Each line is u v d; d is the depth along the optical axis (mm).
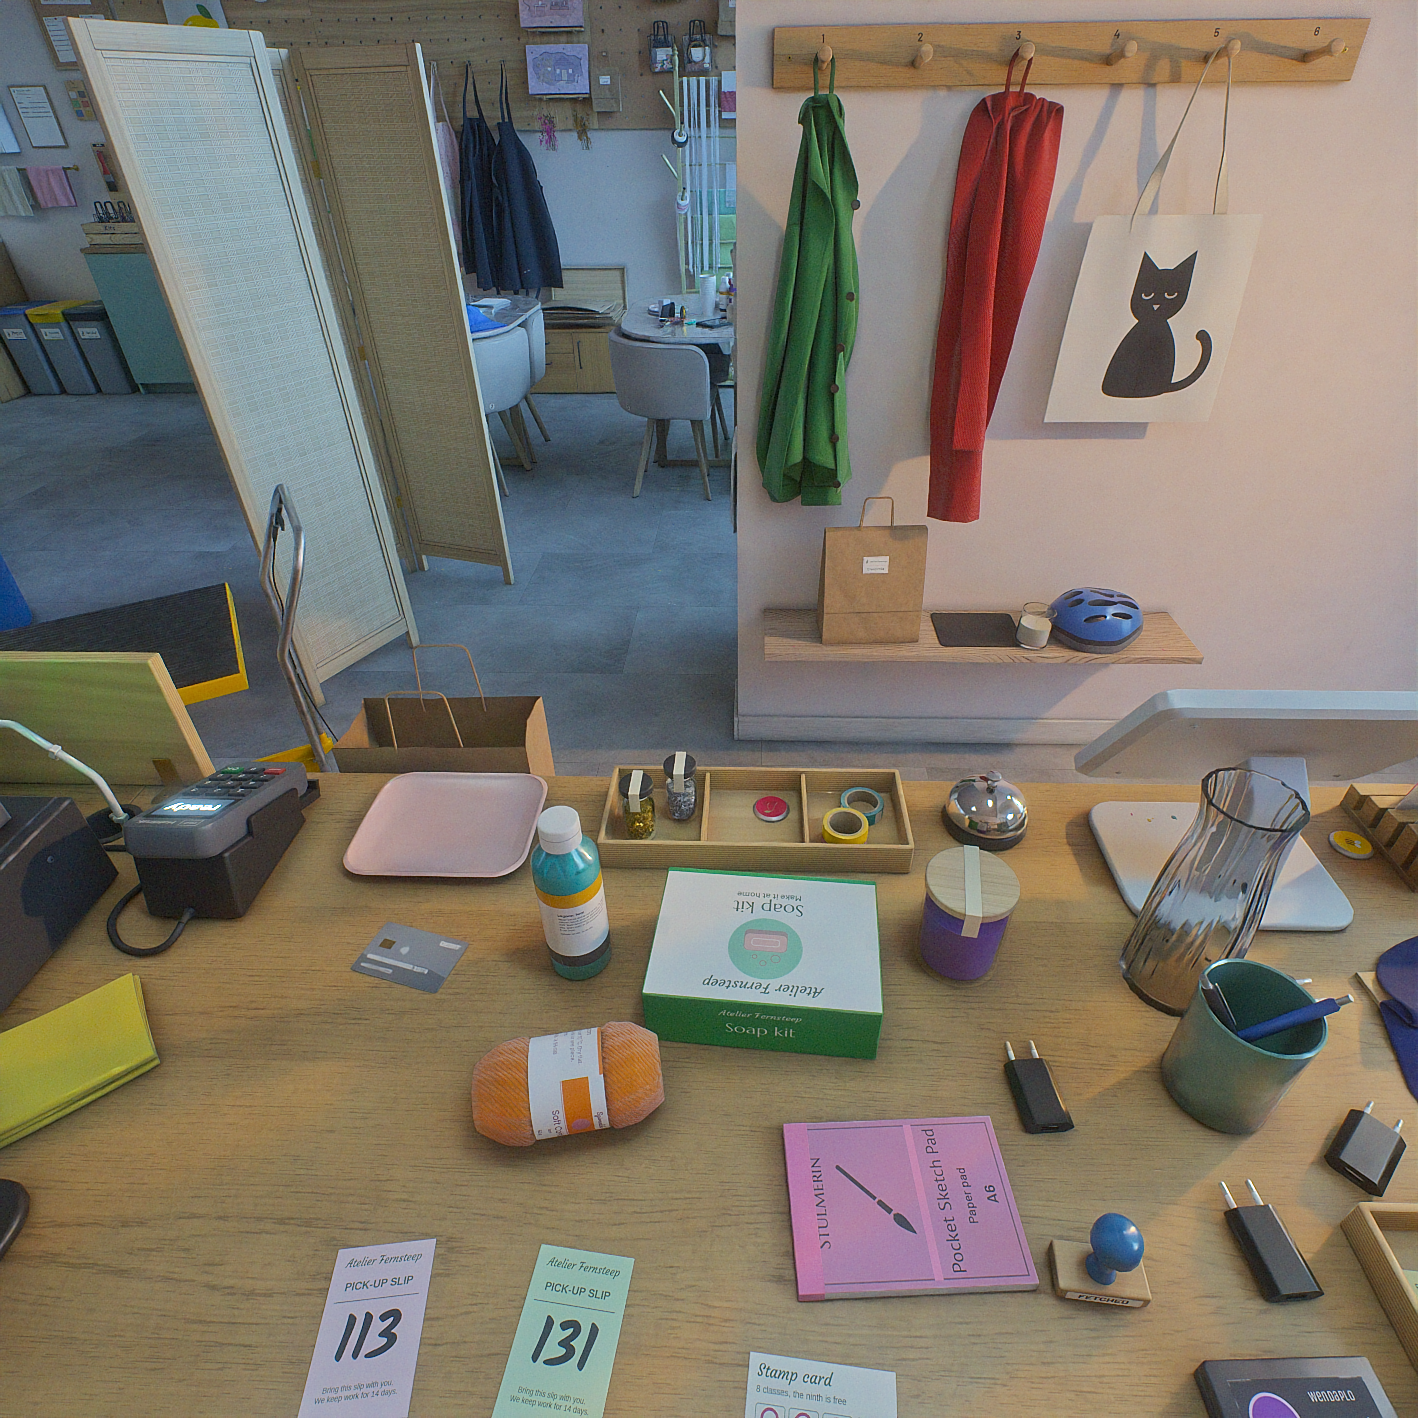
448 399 2920
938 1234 528
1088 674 2290
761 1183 565
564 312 5194
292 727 2534
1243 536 2041
